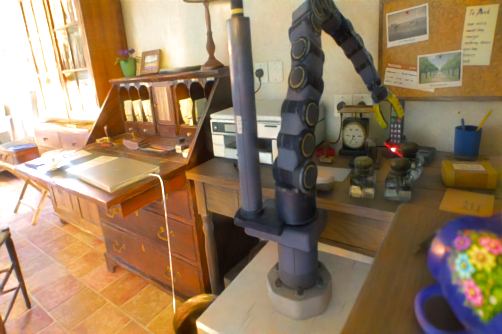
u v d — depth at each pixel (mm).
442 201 840
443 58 1115
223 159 1392
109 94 2025
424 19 1122
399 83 1225
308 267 718
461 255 367
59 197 2715
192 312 1367
